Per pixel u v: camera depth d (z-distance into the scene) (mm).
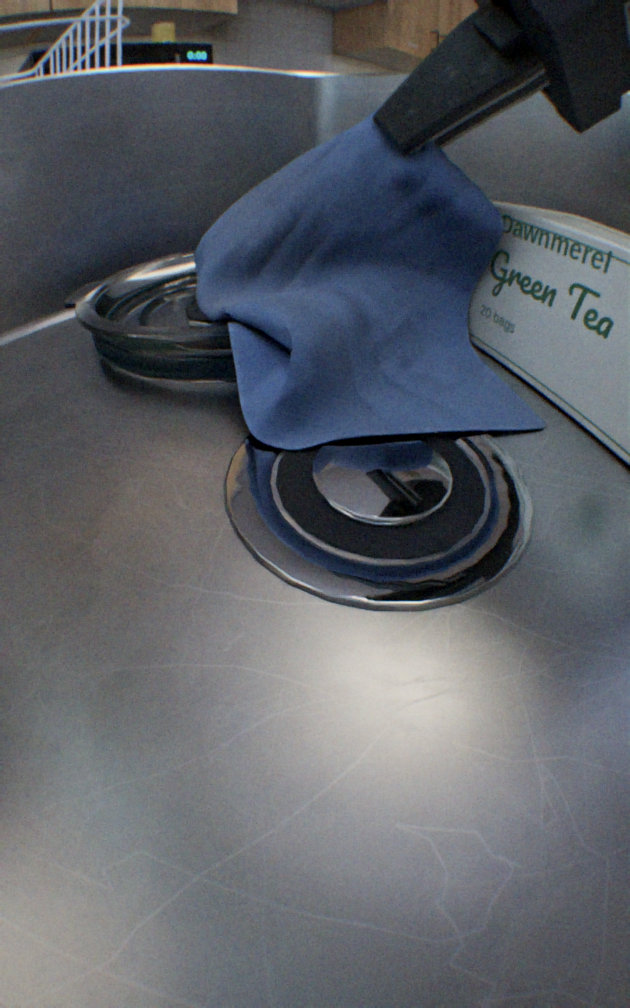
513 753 72
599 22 56
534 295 152
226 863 59
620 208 182
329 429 140
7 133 153
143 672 83
